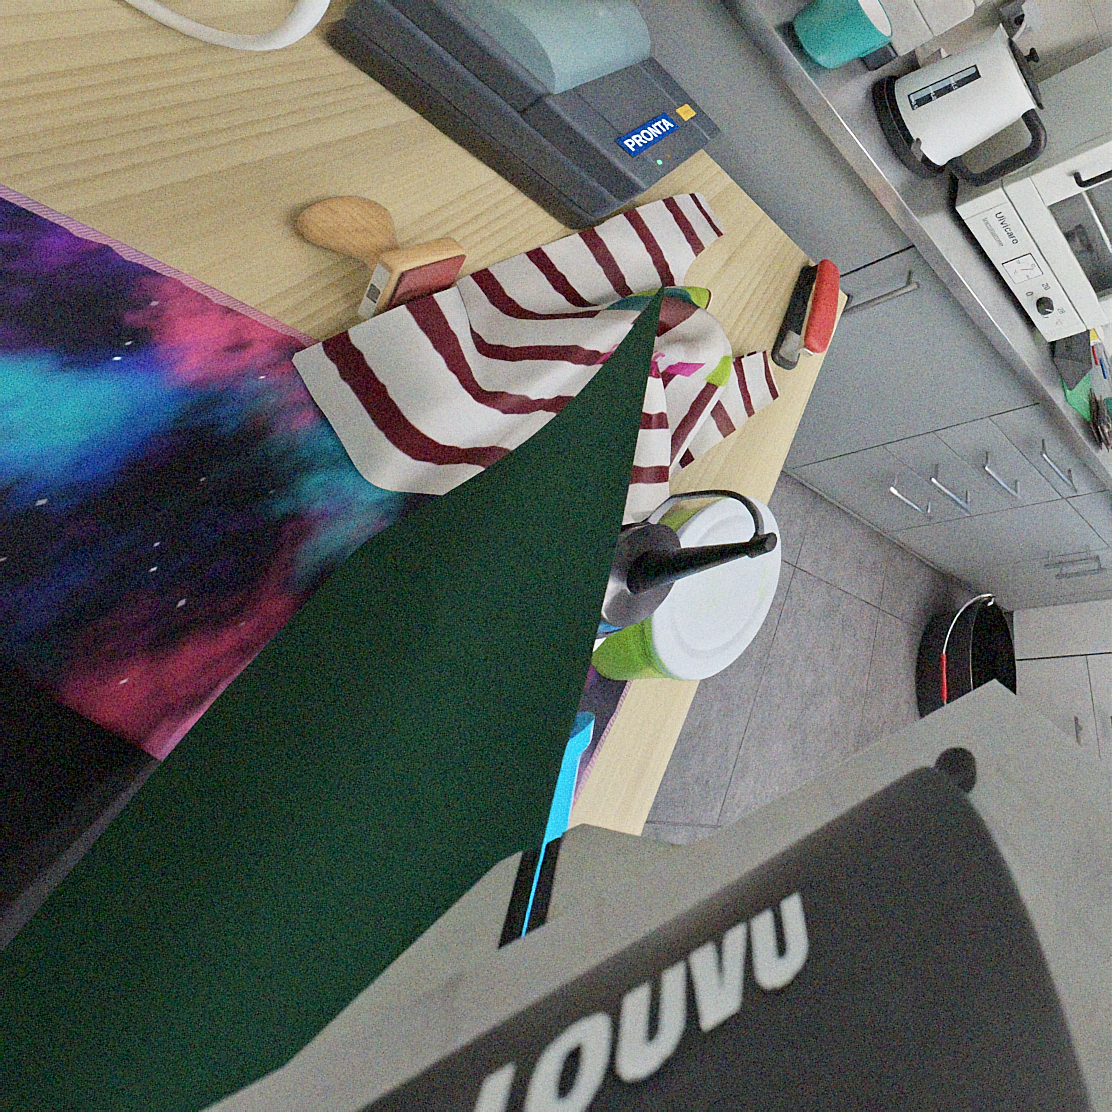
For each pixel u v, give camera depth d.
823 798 0.057
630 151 0.337
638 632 0.262
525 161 0.326
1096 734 1.372
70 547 0.169
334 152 0.269
